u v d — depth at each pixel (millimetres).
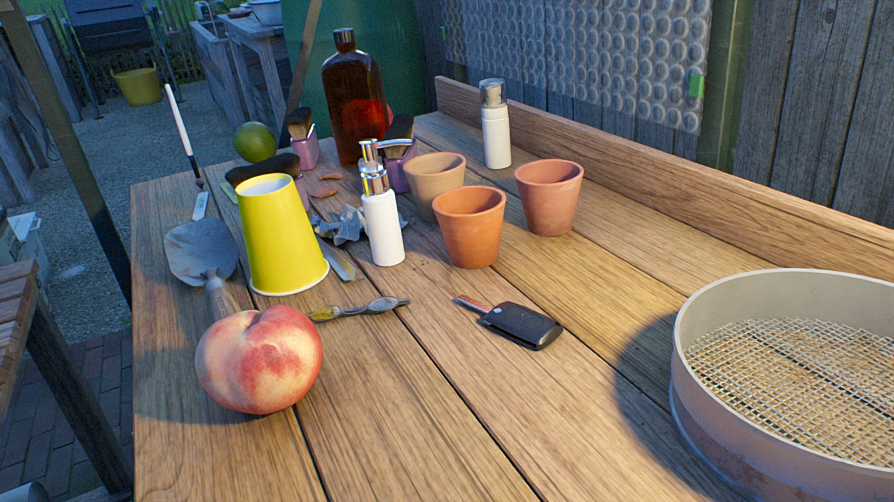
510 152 903
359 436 446
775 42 1251
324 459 430
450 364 509
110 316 2362
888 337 458
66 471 1648
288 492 408
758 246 600
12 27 910
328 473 418
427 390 483
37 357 1009
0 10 891
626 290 579
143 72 5972
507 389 474
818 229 535
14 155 3527
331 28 2304
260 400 444
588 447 414
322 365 526
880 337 463
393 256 666
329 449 438
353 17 2293
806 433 391
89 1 5263
